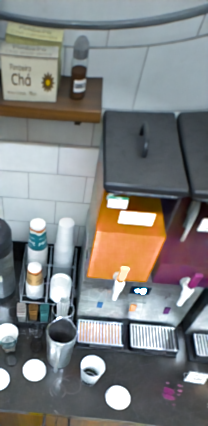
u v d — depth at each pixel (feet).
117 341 3.804
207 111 2.742
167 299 3.515
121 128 2.628
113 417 3.494
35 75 2.379
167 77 2.689
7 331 3.817
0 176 3.538
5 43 2.376
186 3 2.492
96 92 2.583
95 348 3.857
